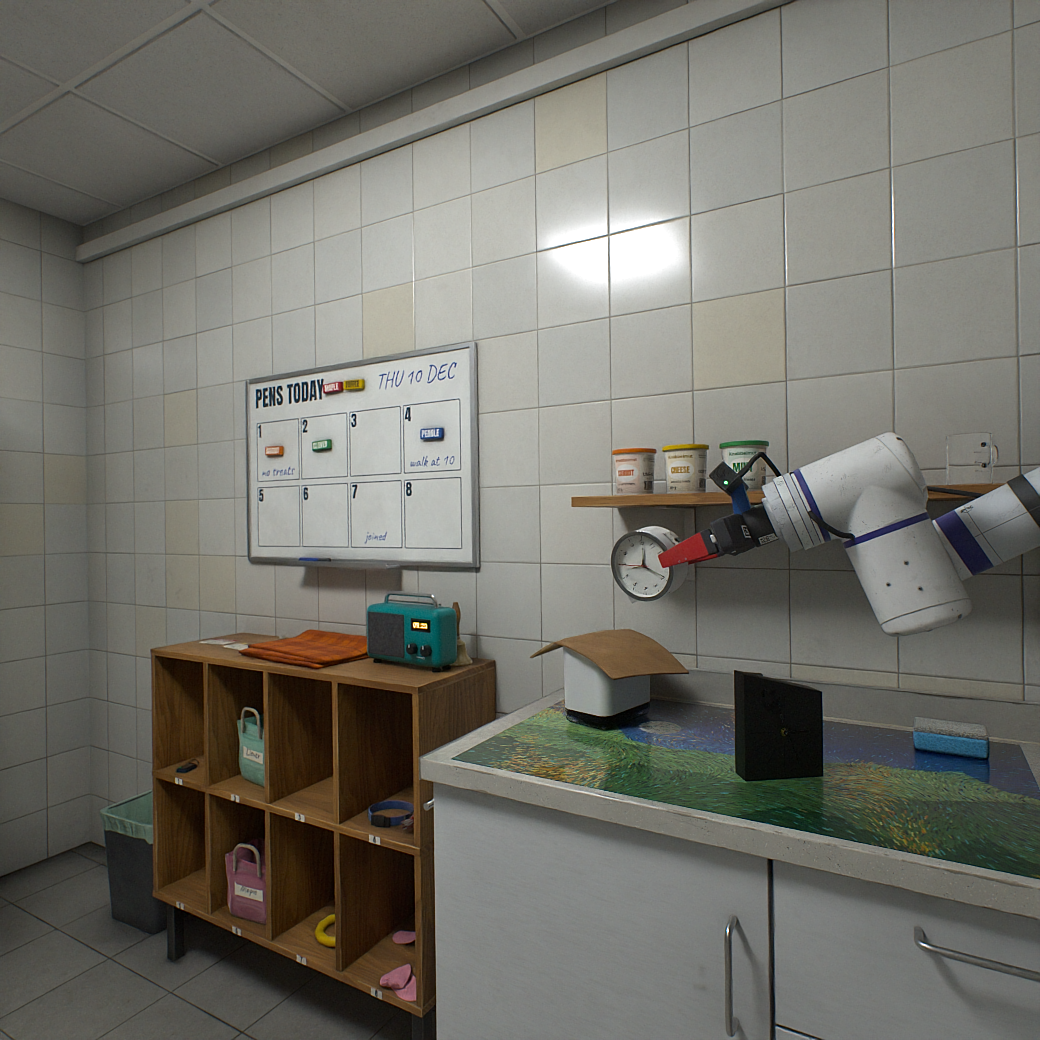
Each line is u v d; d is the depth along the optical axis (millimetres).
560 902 1073
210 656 1914
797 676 1438
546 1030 1087
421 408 1925
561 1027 1073
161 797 2053
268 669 1782
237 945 2118
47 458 2703
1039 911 752
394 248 1989
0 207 2575
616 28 1639
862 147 1373
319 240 2143
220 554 2393
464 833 1166
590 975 1048
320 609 2147
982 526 859
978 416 1277
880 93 1357
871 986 854
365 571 2051
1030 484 838
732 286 1503
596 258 1667
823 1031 882
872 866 835
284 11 1648
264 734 1794
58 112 2039
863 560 818
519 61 1775
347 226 2083
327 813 1726
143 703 2629
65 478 2759
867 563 814
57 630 2726
